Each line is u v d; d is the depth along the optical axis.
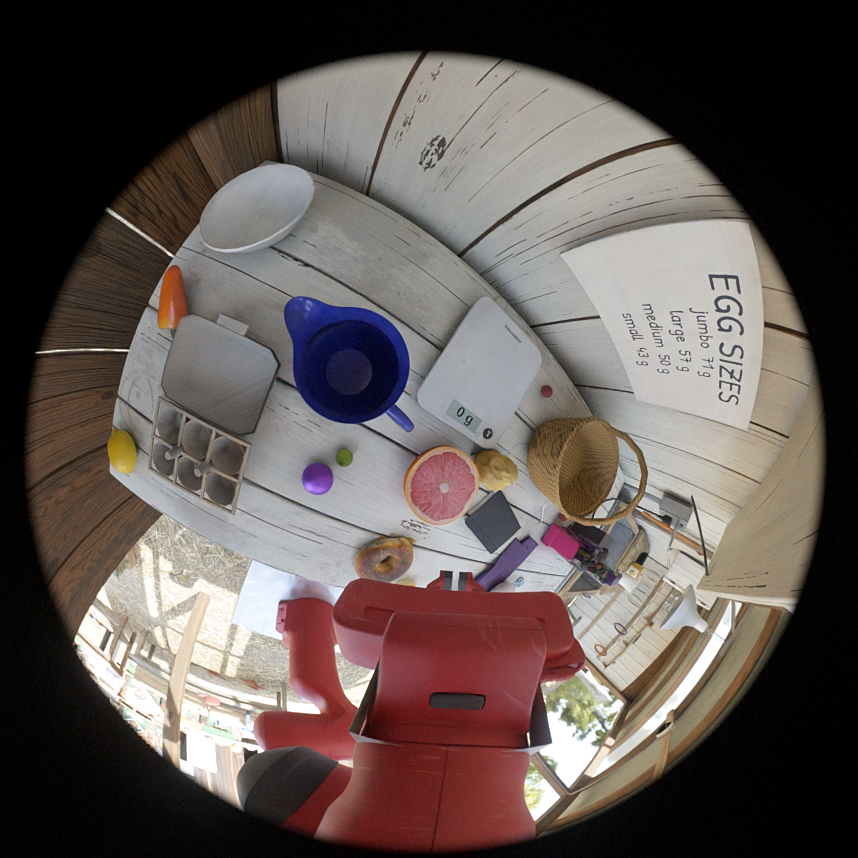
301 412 0.267
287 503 0.292
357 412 0.248
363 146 0.110
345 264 0.225
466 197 0.171
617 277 0.145
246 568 1.106
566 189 0.098
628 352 0.229
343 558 0.350
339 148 0.112
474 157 0.106
